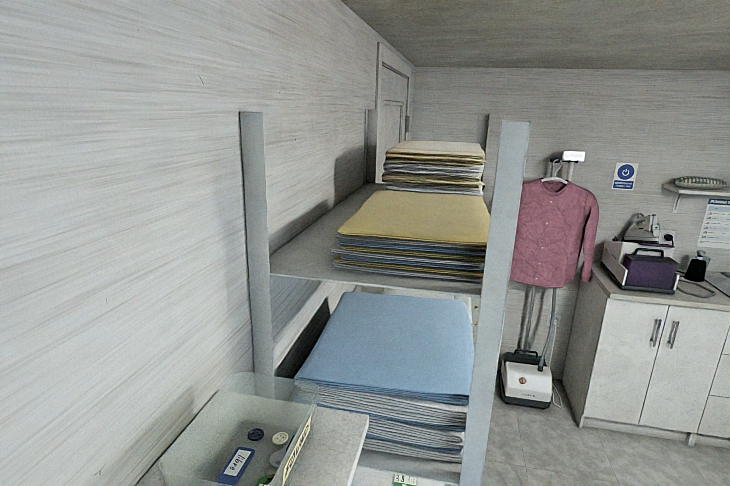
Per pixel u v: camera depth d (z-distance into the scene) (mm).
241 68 612
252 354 731
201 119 528
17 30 304
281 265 713
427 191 1044
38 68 321
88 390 394
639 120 2532
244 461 492
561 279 2667
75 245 367
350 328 939
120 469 444
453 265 663
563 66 2417
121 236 417
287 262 727
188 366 548
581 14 1114
